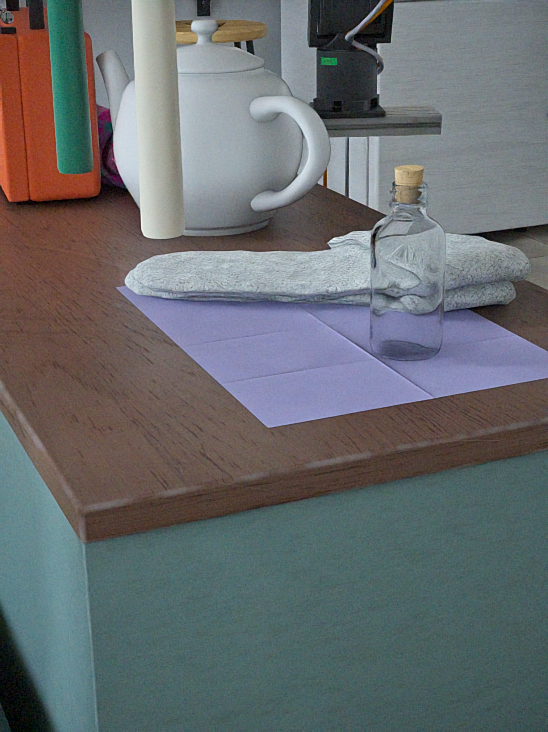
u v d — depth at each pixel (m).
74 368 0.697
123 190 1.099
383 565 0.620
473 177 3.698
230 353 0.715
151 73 0.584
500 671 0.672
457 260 0.755
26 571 0.709
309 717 0.632
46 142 1.026
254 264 0.821
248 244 0.930
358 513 0.605
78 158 0.746
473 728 0.677
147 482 0.563
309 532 0.597
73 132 0.741
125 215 1.016
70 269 0.876
